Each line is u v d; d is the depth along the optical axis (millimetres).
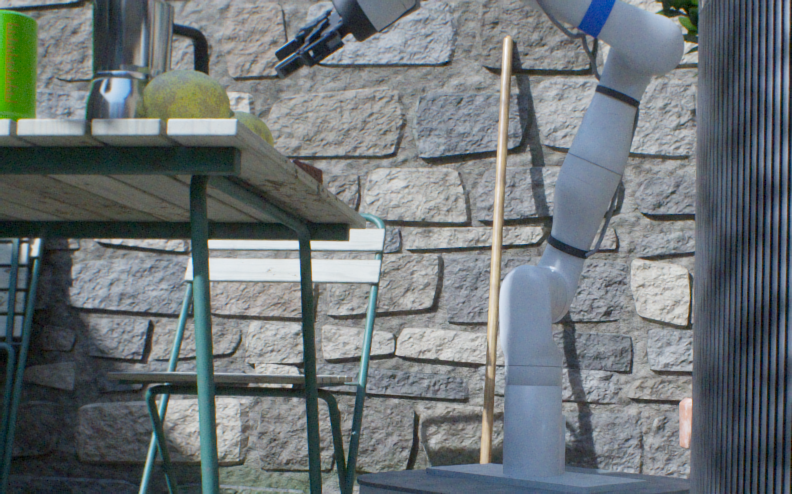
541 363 1645
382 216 2620
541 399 1646
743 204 597
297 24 2656
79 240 2723
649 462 2553
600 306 2564
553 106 2574
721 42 617
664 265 2548
